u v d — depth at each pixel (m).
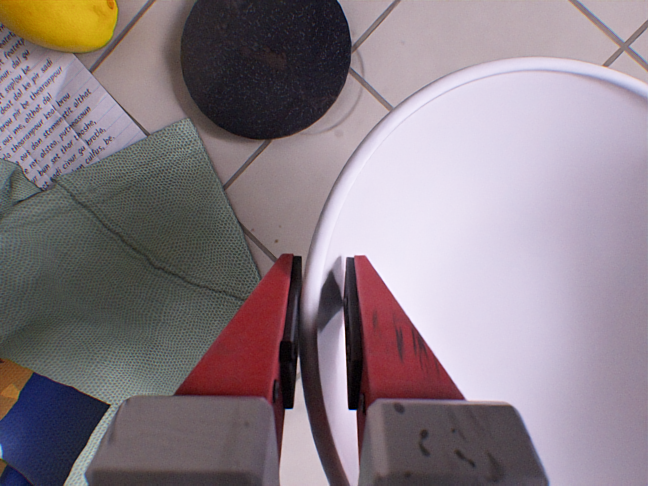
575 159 0.130
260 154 0.227
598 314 0.144
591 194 0.136
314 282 0.081
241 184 0.228
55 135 0.236
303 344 0.079
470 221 0.142
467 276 0.145
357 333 0.073
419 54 0.219
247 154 0.228
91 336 0.232
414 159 0.112
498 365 0.141
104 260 0.229
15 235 0.219
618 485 0.118
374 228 0.112
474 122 0.115
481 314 0.143
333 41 0.209
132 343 0.233
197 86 0.216
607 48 0.211
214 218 0.225
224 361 0.061
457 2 0.217
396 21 0.219
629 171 0.128
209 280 0.225
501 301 0.145
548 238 0.146
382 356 0.063
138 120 0.232
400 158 0.106
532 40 0.214
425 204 0.129
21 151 0.238
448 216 0.138
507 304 0.145
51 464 0.197
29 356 0.215
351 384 0.071
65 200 0.225
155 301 0.222
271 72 0.210
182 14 0.229
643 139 0.120
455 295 0.144
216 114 0.216
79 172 0.231
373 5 0.220
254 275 0.226
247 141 0.228
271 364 0.061
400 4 0.219
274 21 0.210
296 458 0.230
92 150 0.234
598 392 0.137
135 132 0.232
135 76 0.232
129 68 0.232
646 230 0.134
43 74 0.236
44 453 0.198
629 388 0.134
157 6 0.230
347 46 0.210
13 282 0.225
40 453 0.197
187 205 0.228
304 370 0.078
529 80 0.109
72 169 0.236
